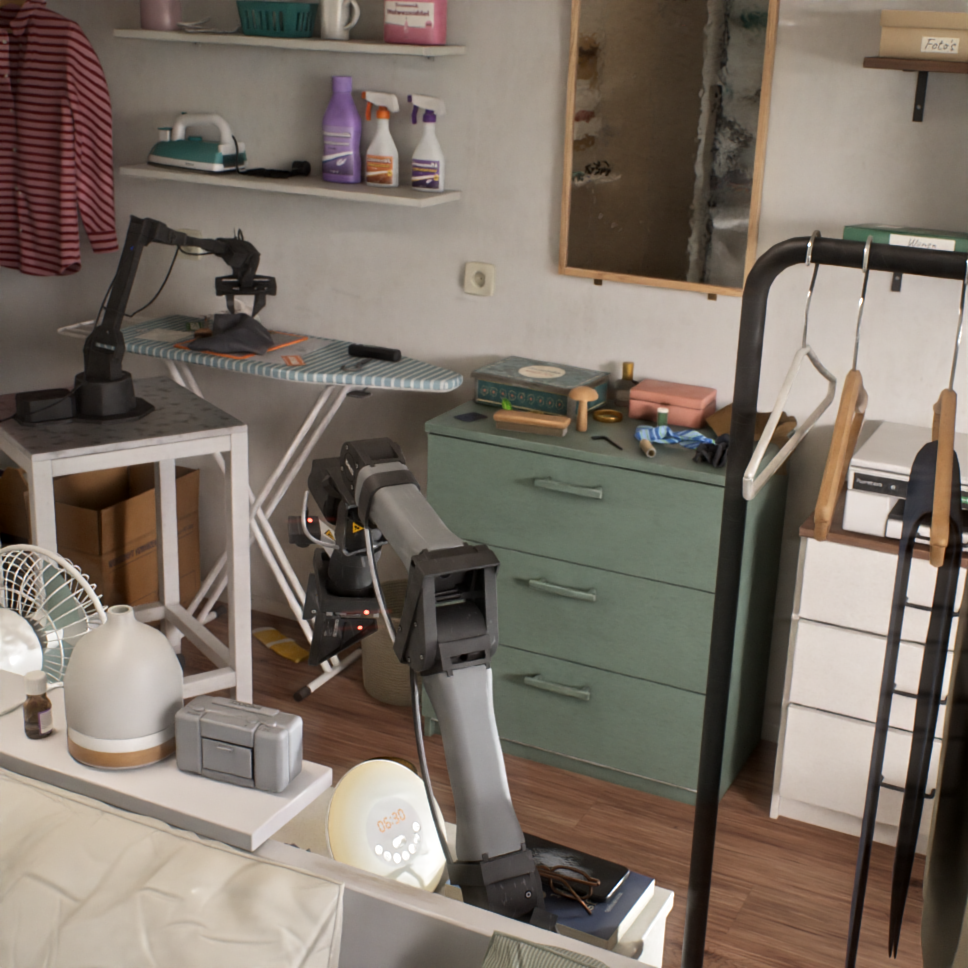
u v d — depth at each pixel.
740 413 1.414
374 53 3.580
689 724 3.196
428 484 3.331
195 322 3.878
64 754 1.466
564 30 3.348
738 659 3.243
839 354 3.266
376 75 3.594
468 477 3.278
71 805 1.305
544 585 3.218
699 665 3.145
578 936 1.585
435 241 3.645
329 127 3.580
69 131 3.835
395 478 1.604
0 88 3.934
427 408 3.788
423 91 3.549
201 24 3.780
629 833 3.175
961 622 1.595
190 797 1.398
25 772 1.459
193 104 3.858
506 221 3.543
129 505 3.883
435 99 3.453
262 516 3.834
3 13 3.919
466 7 3.440
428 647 1.479
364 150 3.666
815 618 3.061
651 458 3.091
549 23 3.359
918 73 3.028
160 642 1.452
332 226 3.768
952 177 3.057
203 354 3.556
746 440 1.422
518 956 1.120
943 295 3.130
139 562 3.976
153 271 4.068
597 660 3.256
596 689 3.278
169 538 3.672
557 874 1.621
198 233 3.946
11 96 3.923
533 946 1.128
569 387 3.313
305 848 1.751
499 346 3.645
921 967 2.770
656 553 3.119
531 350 3.608
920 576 2.935
